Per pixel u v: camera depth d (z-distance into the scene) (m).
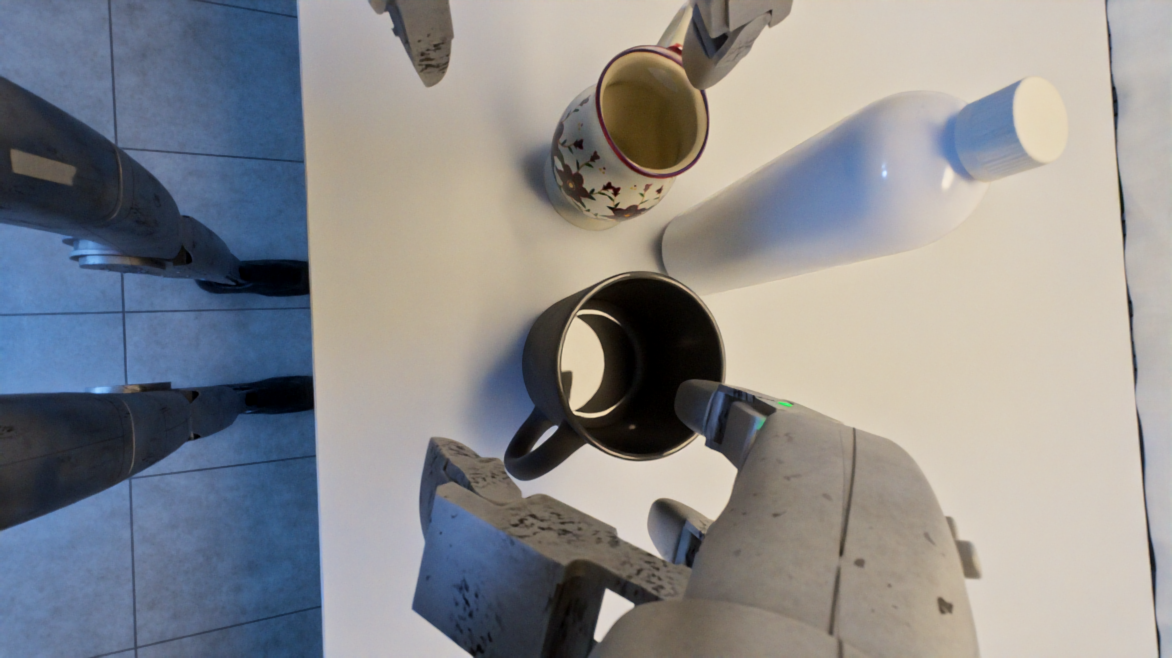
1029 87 0.143
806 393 0.362
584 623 0.082
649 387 0.295
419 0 0.123
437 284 0.271
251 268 0.849
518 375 0.285
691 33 0.175
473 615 0.087
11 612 0.767
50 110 0.347
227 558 0.867
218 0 0.898
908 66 0.416
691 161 0.220
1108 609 0.487
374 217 0.261
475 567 0.088
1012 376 0.449
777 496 0.075
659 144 0.281
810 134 0.374
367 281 0.258
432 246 0.271
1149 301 0.514
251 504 0.883
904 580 0.061
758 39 0.359
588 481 0.298
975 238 0.438
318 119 0.253
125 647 0.814
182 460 0.850
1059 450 0.470
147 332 0.840
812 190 0.191
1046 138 0.145
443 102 0.276
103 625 0.805
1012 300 0.454
